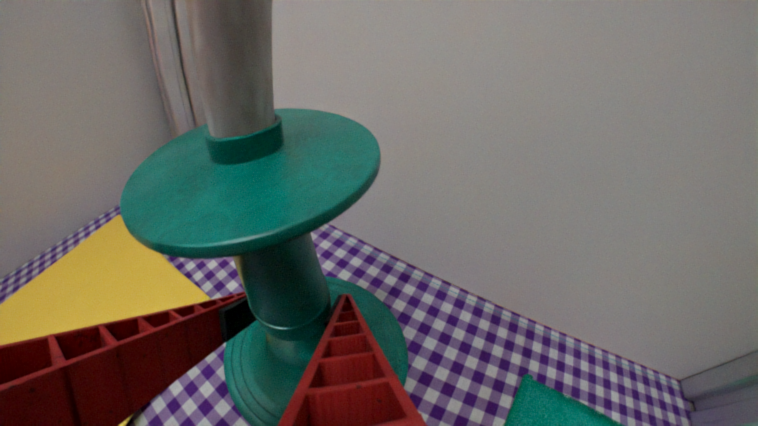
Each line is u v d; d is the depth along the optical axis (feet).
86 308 0.297
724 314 0.170
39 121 0.314
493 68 0.266
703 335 0.203
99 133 0.486
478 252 0.438
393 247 0.562
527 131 0.285
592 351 0.362
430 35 0.283
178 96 0.613
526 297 0.424
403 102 0.366
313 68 0.414
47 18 0.238
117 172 0.585
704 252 0.176
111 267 0.391
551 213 0.319
